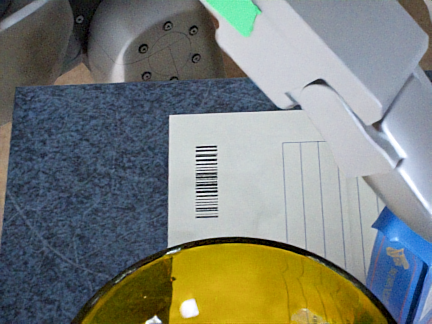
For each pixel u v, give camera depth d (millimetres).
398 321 378
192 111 491
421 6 1637
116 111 493
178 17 785
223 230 461
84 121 491
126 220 466
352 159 246
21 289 453
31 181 478
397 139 242
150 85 499
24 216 469
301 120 485
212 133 484
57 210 470
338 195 466
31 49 725
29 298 451
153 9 779
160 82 500
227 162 477
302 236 457
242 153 479
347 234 457
